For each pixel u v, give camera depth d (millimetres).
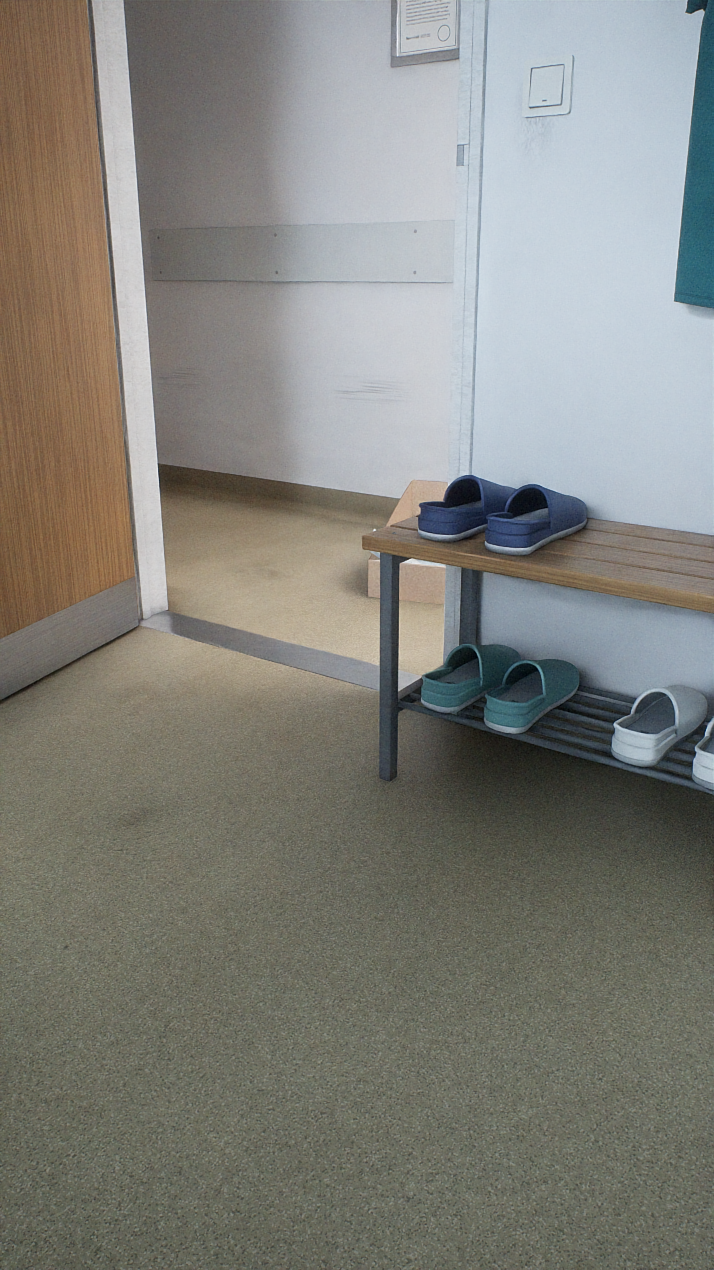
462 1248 937
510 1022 1214
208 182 3536
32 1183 1006
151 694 2144
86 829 1634
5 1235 952
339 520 3578
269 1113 1087
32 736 1957
